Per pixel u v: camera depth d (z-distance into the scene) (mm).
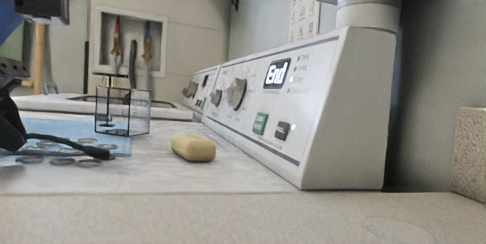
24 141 381
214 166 458
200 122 1086
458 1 466
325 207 325
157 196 308
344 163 392
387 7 504
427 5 519
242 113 664
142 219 252
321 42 430
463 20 457
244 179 403
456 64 465
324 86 389
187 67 1769
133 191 317
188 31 1756
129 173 378
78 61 1672
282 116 475
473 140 415
